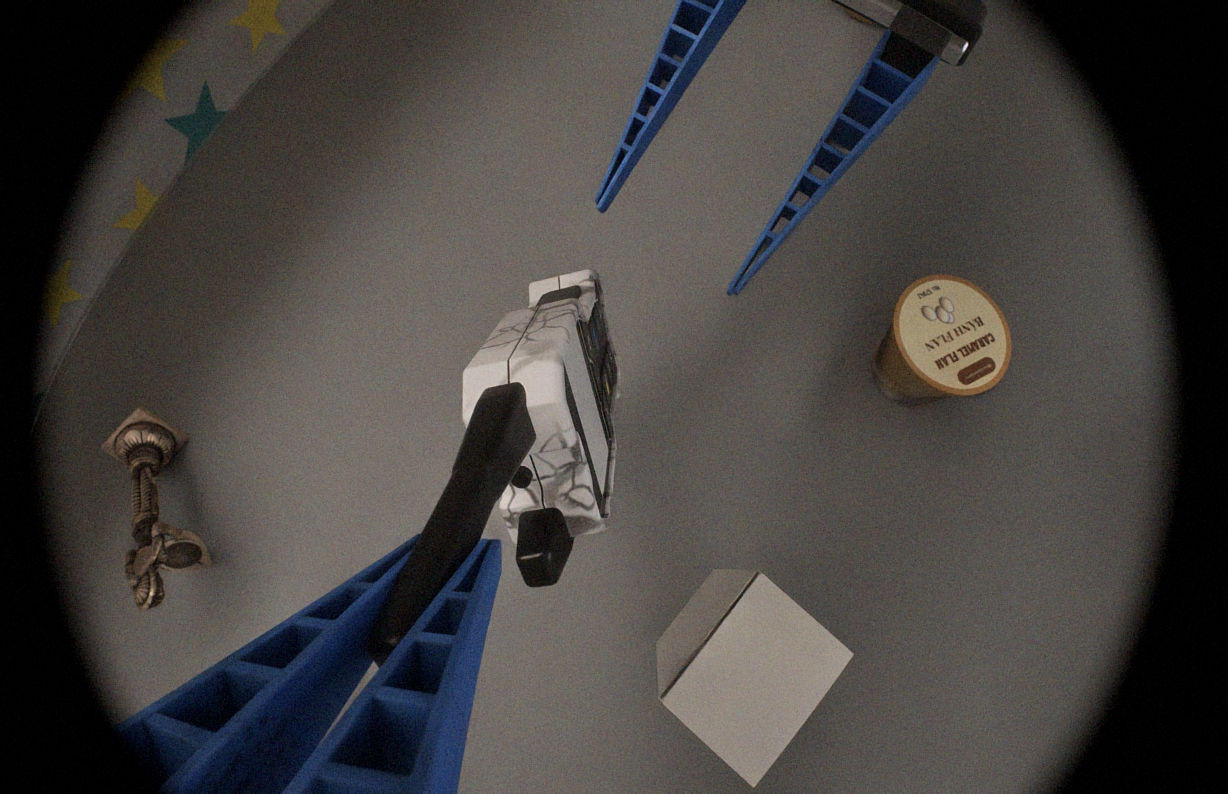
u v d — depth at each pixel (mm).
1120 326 317
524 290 367
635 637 297
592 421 176
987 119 374
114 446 324
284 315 382
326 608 74
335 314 377
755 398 329
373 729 54
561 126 405
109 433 372
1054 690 263
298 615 69
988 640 276
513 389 135
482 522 104
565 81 419
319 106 444
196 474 353
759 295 349
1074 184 351
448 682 58
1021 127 369
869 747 268
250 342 379
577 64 423
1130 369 308
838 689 279
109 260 413
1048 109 373
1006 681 269
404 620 76
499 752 286
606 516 169
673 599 301
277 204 415
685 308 351
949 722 267
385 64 450
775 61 406
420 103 429
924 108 381
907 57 168
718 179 377
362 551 326
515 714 292
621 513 318
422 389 353
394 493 335
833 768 267
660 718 284
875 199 361
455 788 56
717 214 369
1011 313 328
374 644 73
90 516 354
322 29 479
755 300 348
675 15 181
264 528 337
